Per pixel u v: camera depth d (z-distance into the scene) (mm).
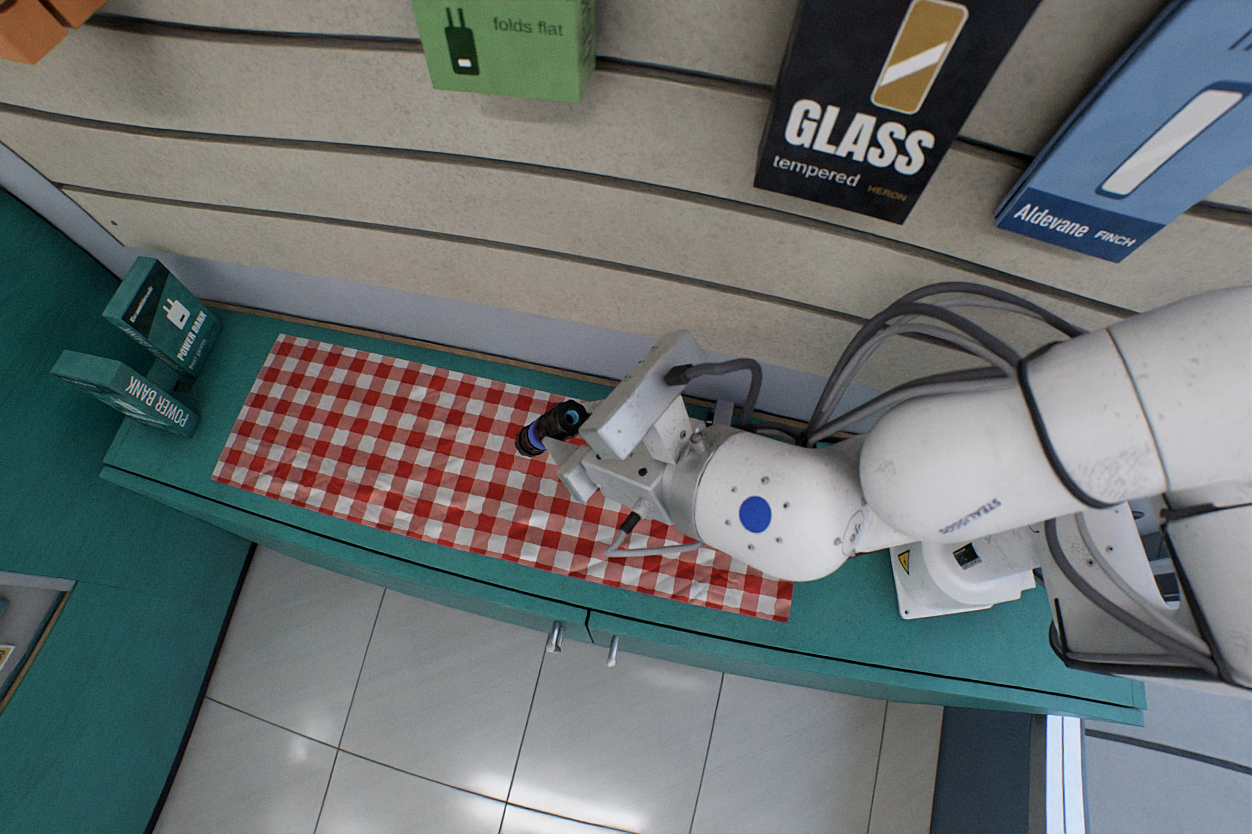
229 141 446
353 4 308
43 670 779
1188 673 245
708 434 370
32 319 673
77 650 829
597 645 1297
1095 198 283
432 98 371
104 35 360
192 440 699
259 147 443
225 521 697
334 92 377
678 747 1214
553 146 394
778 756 1206
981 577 545
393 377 737
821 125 274
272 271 677
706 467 352
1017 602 639
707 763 1201
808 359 569
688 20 285
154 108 417
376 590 1329
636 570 652
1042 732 902
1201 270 334
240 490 676
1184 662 247
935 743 1210
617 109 353
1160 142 246
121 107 423
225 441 700
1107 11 227
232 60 360
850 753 1206
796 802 1167
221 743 1177
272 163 460
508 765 1193
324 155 441
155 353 670
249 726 1195
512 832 1137
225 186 501
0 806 765
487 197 458
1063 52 245
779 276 468
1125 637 313
